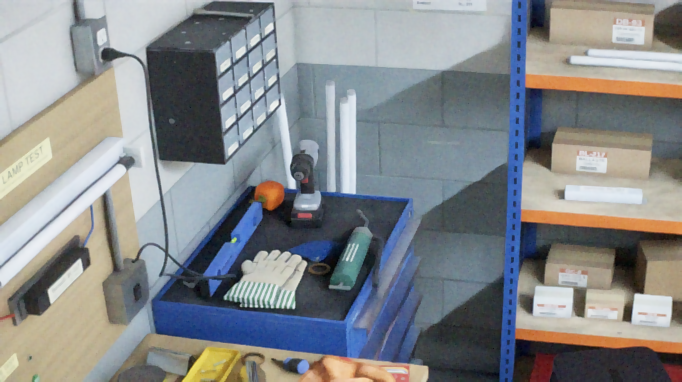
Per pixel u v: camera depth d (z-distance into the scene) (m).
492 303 3.742
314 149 2.919
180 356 2.441
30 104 2.008
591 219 3.000
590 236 3.527
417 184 3.598
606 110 3.310
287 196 3.136
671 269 3.259
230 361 2.479
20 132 1.946
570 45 3.058
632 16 2.981
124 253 2.402
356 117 3.538
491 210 3.574
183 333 2.631
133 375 2.280
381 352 2.881
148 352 2.467
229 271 2.750
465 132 3.467
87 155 2.180
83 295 2.234
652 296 3.246
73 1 2.116
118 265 2.340
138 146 2.250
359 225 2.956
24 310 1.985
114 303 2.326
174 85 2.473
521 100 2.886
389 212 3.021
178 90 2.477
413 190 3.612
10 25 1.909
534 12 3.218
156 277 2.632
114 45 2.306
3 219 1.915
